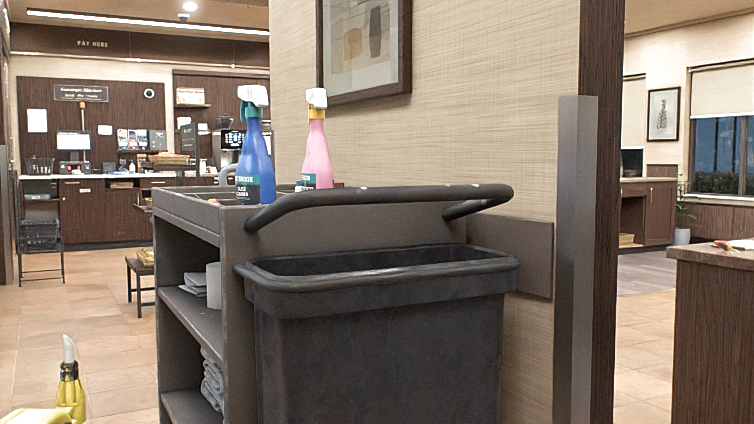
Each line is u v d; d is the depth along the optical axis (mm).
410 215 1253
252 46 8963
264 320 1018
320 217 1167
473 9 1343
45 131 7877
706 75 7856
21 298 5129
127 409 2873
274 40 2468
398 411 1038
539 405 1212
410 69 1570
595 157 1119
